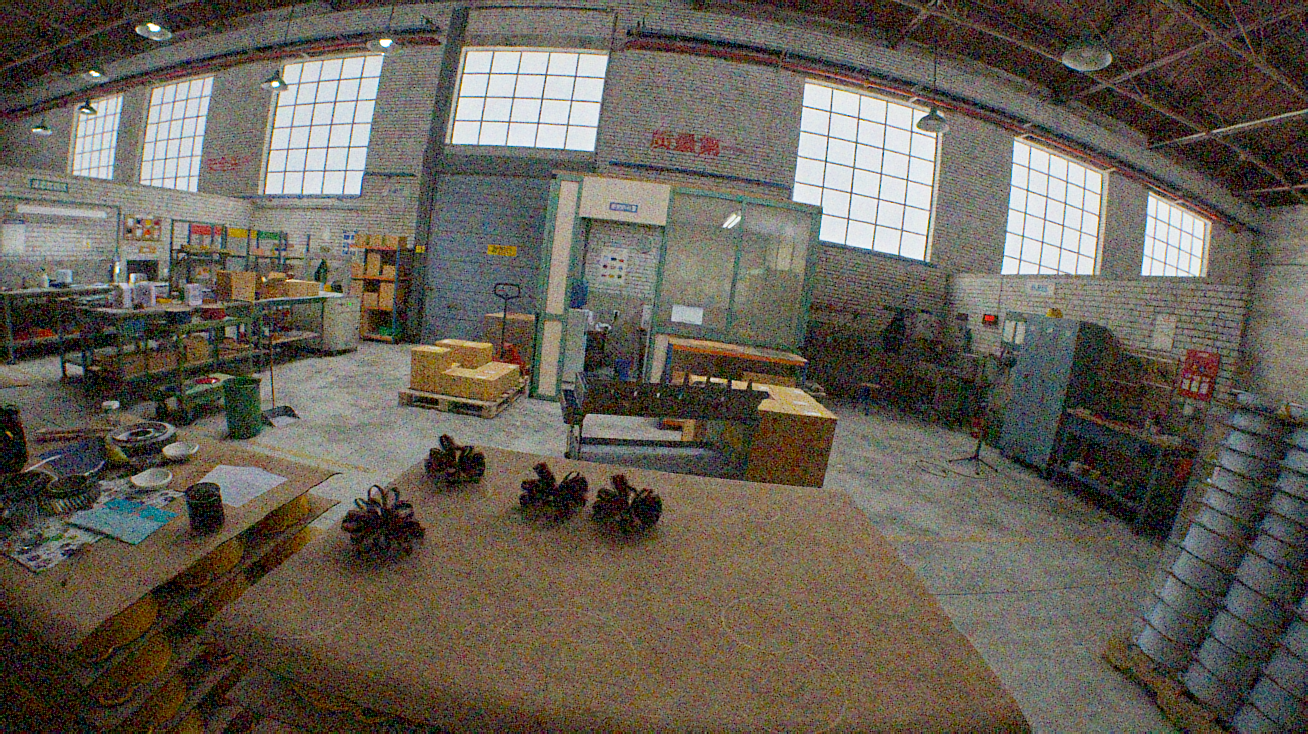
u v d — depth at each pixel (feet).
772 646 2.120
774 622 2.314
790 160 23.972
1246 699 2.924
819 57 21.973
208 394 10.072
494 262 24.910
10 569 1.537
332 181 24.957
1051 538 9.662
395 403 14.451
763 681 1.879
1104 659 5.252
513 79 23.916
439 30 22.632
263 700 1.561
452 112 23.920
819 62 22.549
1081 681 4.881
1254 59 9.456
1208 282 9.182
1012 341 18.710
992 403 19.771
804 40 22.719
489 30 22.860
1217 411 8.704
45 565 1.711
